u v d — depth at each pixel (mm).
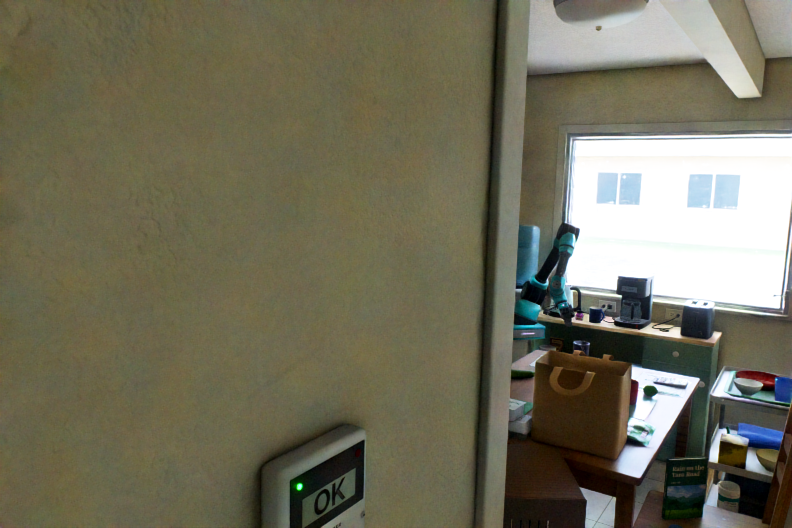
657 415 2598
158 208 352
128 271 340
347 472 487
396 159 546
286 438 460
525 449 2076
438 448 665
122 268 336
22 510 304
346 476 485
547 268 3774
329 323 490
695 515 2366
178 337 371
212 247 386
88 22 308
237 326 410
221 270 394
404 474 610
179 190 362
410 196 571
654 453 2229
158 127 347
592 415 2192
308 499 449
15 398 296
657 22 2915
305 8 434
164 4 342
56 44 297
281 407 453
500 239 710
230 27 381
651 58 3742
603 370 2329
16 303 293
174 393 373
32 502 308
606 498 3417
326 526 471
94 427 332
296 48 430
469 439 728
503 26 678
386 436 576
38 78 291
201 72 367
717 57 2590
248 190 406
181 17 352
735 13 2341
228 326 403
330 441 477
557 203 4402
